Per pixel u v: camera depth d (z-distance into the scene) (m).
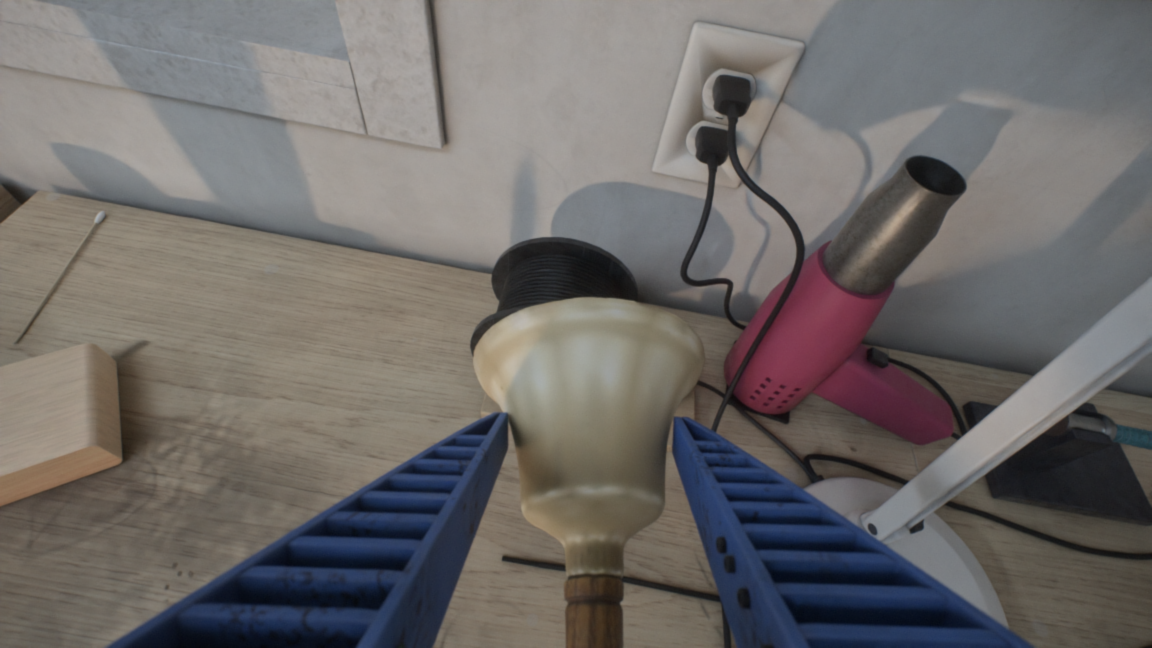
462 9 0.327
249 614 0.072
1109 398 0.527
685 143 0.377
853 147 0.366
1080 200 0.375
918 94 0.330
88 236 0.484
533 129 0.390
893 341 0.535
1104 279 0.431
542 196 0.442
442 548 0.096
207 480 0.378
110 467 0.375
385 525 0.098
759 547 0.097
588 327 0.153
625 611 0.362
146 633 0.068
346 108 0.388
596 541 0.145
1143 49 0.293
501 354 0.164
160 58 0.376
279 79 0.376
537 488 0.147
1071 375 0.225
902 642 0.069
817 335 0.366
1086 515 0.449
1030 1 0.282
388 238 0.514
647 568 0.380
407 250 0.525
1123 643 0.391
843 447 0.457
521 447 0.159
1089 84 0.312
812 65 0.325
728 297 0.440
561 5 0.317
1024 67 0.309
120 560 0.343
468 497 0.115
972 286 0.458
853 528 0.098
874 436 0.468
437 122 0.387
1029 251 0.418
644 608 0.365
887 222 0.299
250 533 0.362
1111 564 0.426
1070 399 0.229
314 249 0.511
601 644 0.132
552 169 0.418
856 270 0.328
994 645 0.069
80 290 0.454
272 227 0.525
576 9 0.317
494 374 0.171
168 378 0.418
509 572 0.368
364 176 0.452
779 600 0.077
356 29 0.338
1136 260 0.411
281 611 0.073
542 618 0.354
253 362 0.435
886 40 0.308
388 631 0.070
